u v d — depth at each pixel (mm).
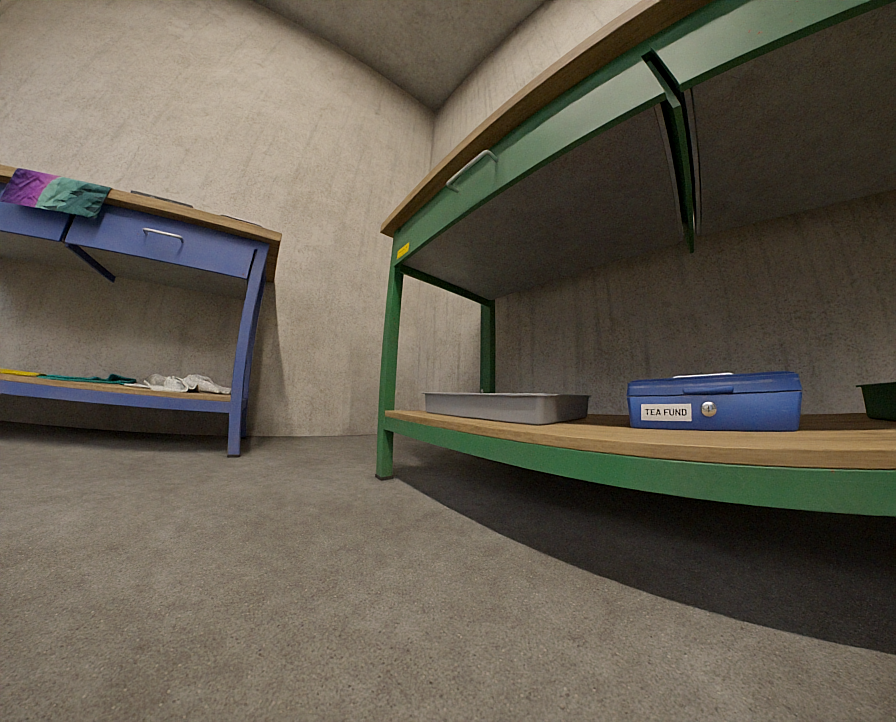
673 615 175
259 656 135
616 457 256
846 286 277
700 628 146
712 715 68
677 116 224
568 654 161
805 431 172
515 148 413
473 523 462
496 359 1206
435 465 900
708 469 180
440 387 1522
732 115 197
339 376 1420
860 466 80
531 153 381
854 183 174
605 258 661
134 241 511
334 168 1451
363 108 1613
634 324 737
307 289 1325
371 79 1671
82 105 445
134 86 594
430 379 1612
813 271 338
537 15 1125
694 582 213
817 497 102
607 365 799
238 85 979
